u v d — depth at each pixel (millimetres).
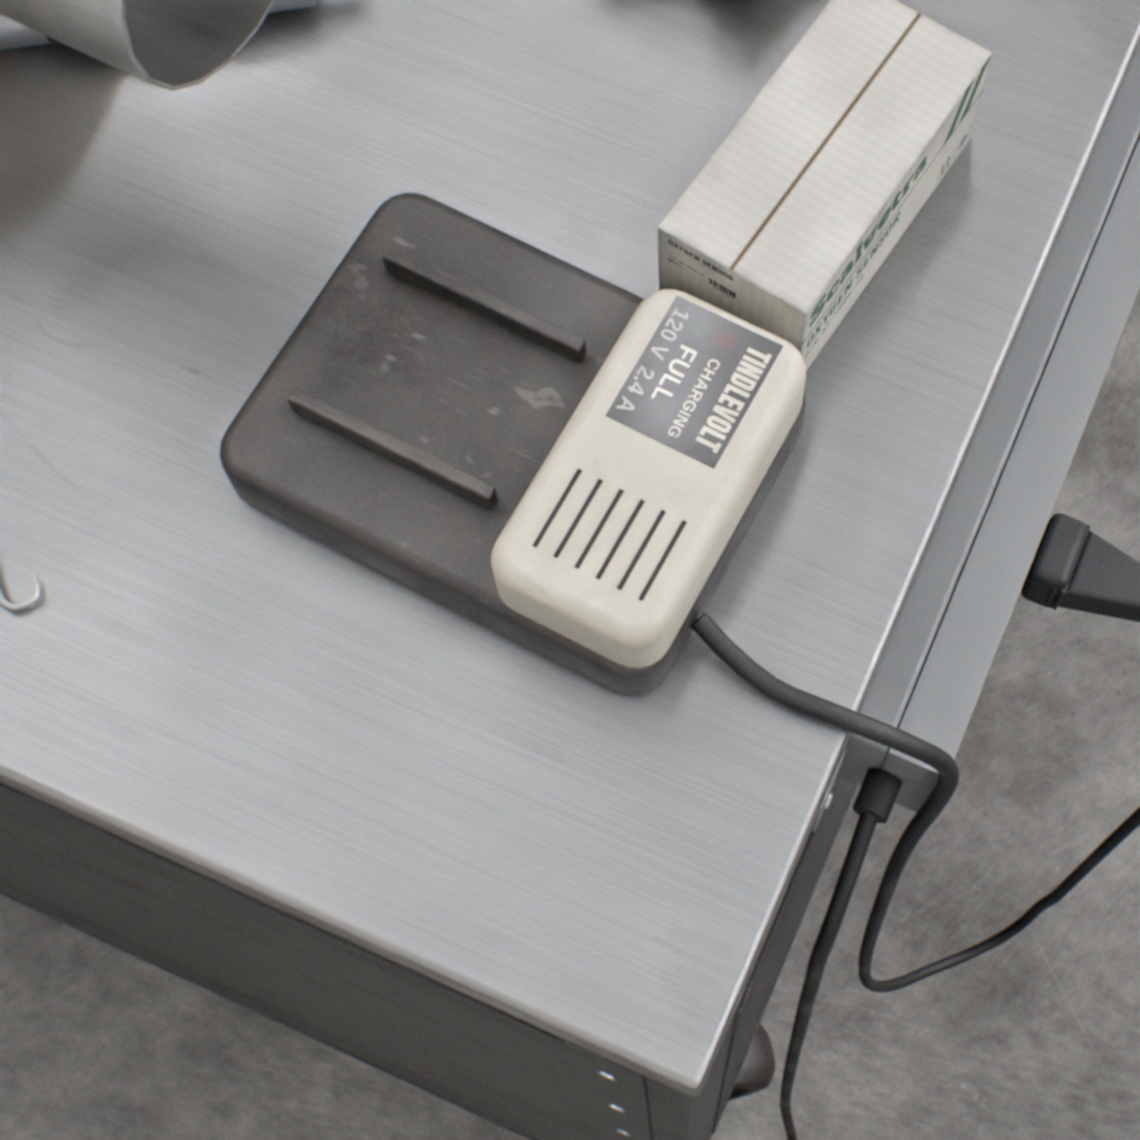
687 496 631
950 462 697
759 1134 1585
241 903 718
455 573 646
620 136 747
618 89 755
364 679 661
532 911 632
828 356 712
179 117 745
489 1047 826
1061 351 806
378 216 698
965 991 1633
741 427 641
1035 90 759
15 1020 1605
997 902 1662
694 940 630
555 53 761
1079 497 1809
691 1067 614
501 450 664
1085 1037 1621
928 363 712
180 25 632
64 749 649
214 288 717
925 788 760
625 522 627
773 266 663
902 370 711
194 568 675
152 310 713
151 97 748
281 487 657
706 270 674
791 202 673
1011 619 1761
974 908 1660
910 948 1646
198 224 727
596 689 661
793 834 644
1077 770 1709
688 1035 618
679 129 748
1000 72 762
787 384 648
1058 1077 1608
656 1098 714
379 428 666
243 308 714
